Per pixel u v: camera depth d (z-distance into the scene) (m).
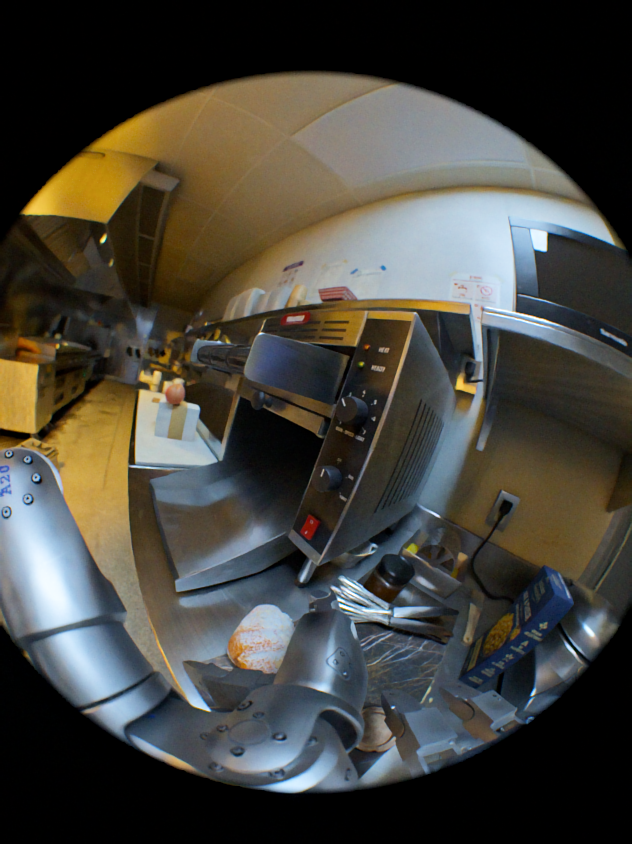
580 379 0.170
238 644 0.147
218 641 0.169
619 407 0.109
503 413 0.504
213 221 1.389
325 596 0.164
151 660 0.386
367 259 0.922
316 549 0.276
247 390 0.444
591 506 0.238
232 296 2.271
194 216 1.273
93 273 1.825
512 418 0.483
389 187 0.715
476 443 0.518
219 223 1.430
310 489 0.297
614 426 0.150
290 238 1.557
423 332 0.239
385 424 0.242
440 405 0.399
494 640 0.139
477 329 0.565
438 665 0.162
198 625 0.180
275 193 0.987
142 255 1.677
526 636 0.091
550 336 0.150
